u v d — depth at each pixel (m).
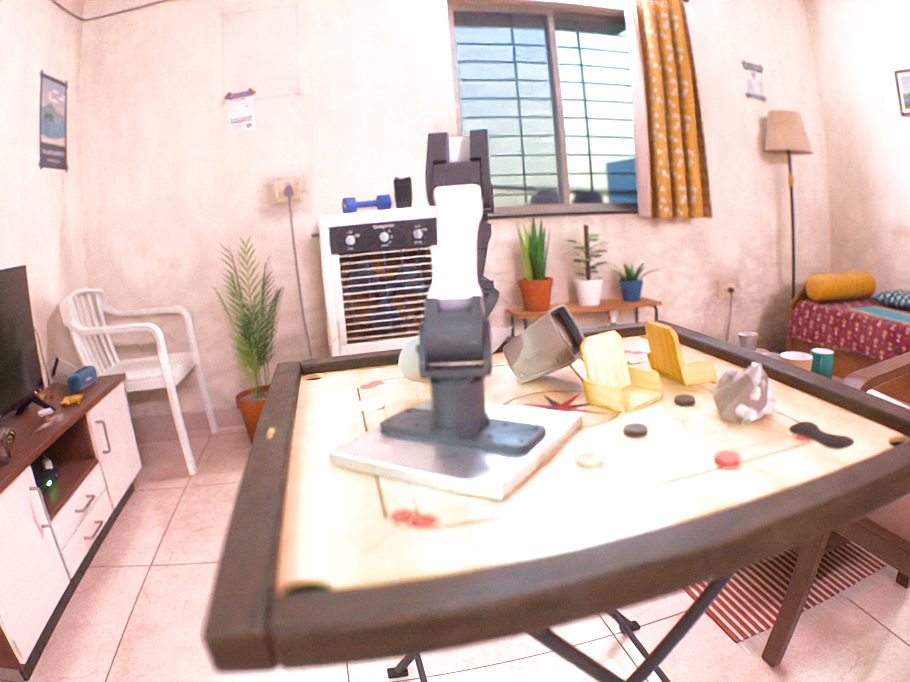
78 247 2.474
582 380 0.913
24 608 1.032
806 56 3.124
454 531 0.525
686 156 2.949
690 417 0.748
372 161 2.770
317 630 0.366
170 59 2.437
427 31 2.675
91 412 1.725
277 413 0.834
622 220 3.090
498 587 0.404
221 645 0.354
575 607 0.403
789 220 3.327
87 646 1.173
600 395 0.817
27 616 1.034
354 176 2.768
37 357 1.651
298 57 2.579
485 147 0.837
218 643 0.353
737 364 0.962
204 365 2.804
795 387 0.810
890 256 2.888
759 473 0.564
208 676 1.134
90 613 1.317
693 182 2.954
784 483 0.532
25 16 1.630
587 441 0.706
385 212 2.451
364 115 2.712
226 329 2.792
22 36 1.647
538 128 3.007
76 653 1.136
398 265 2.525
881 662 0.896
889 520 0.780
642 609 1.315
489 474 0.601
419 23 2.657
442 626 0.383
